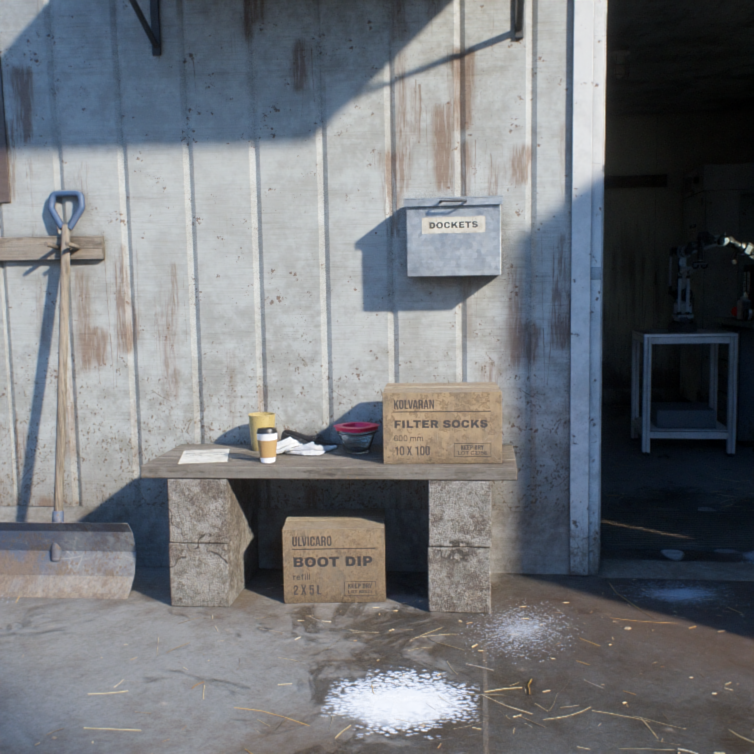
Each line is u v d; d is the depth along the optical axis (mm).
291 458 2829
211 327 3068
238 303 3048
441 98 2898
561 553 3023
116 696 2191
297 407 3066
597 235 2890
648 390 4974
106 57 3005
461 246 2814
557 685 2205
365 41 2905
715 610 2685
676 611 2680
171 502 2753
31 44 3028
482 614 2677
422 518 3064
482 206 2793
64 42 3015
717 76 5623
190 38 2966
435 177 2928
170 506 2755
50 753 1933
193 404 3107
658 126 6818
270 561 3143
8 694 2217
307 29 2921
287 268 3016
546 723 2018
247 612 2729
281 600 2826
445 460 2694
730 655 2367
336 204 2974
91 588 2908
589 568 3014
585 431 2947
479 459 2688
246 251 3025
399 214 2954
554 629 2555
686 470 4630
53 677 2306
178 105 2996
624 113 6793
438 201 2795
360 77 2919
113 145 3036
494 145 2895
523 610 2705
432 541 2675
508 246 2926
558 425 2973
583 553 2993
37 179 3079
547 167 2885
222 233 3027
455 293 2962
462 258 2818
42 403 3168
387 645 2462
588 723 2016
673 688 2182
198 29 2960
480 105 2886
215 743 1957
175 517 2757
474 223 2801
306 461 2769
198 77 2978
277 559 3139
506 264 2933
